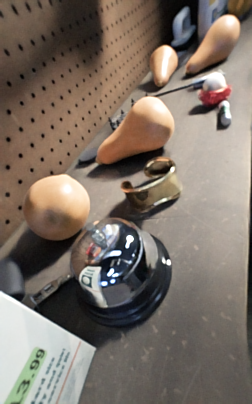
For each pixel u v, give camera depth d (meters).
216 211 0.196
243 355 0.121
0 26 0.270
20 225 0.290
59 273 0.207
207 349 0.127
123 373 0.133
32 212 0.200
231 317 0.134
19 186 0.293
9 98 0.275
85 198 0.217
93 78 0.421
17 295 0.186
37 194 0.200
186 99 0.401
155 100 0.270
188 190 0.228
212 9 0.588
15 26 0.285
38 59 0.311
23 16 0.295
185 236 0.189
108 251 0.141
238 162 0.232
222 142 0.268
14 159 0.285
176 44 0.663
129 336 0.146
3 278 0.195
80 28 0.385
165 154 0.293
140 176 0.276
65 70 0.356
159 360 0.131
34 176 0.313
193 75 0.486
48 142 0.332
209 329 0.134
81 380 0.133
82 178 0.323
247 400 0.113
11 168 0.282
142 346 0.139
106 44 0.454
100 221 0.167
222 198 0.205
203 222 0.193
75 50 0.375
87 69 0.404
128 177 0.284
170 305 0.152
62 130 0.356
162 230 0.202
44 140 0.326
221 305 0.141
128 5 0.529
